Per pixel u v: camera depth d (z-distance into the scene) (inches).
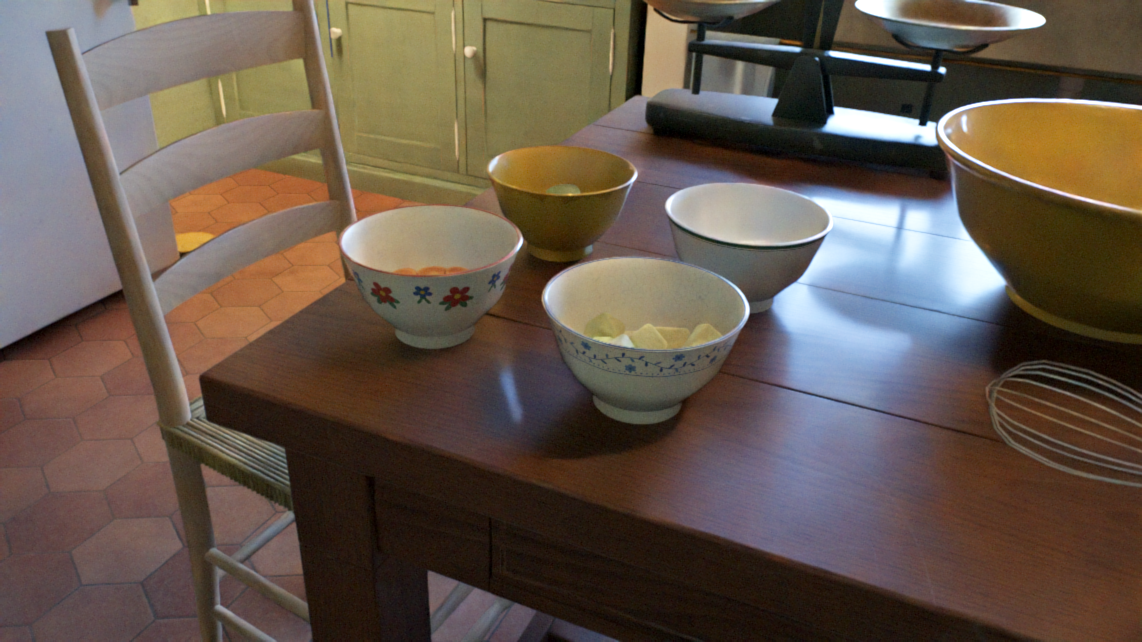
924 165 39.77
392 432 22.42
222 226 108.32
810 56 41.22
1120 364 26.41
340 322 27.21
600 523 20.61
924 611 17.99
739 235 30.51
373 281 24.03
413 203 116.65
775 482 21.15
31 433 71.46
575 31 99.05
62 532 61.81
